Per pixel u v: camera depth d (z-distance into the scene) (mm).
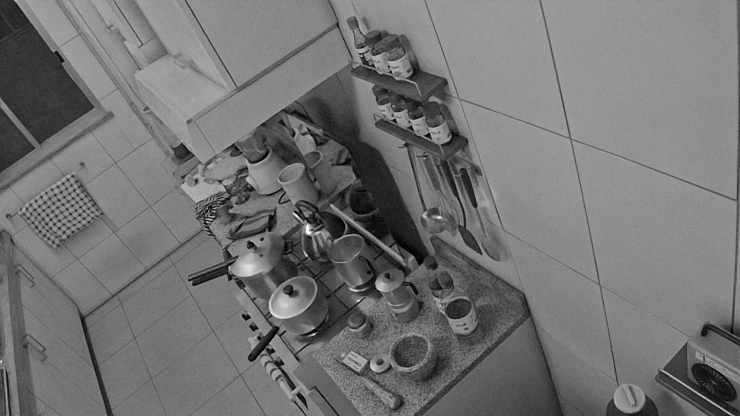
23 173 3497
